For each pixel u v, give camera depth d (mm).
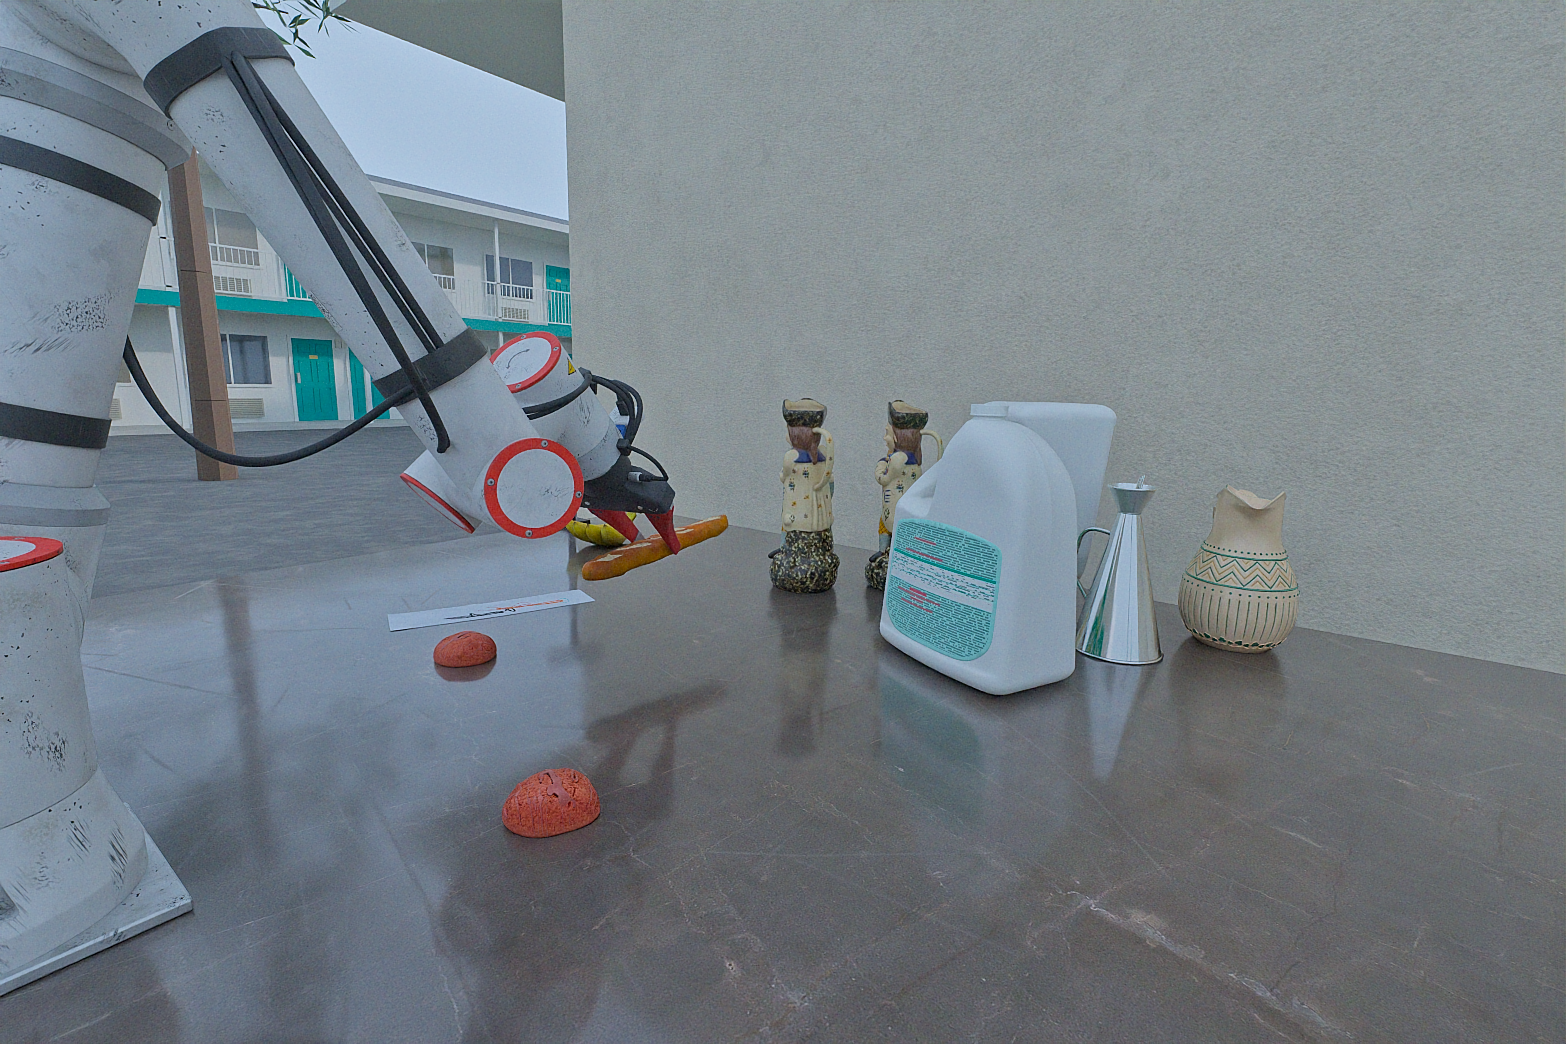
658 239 1966
